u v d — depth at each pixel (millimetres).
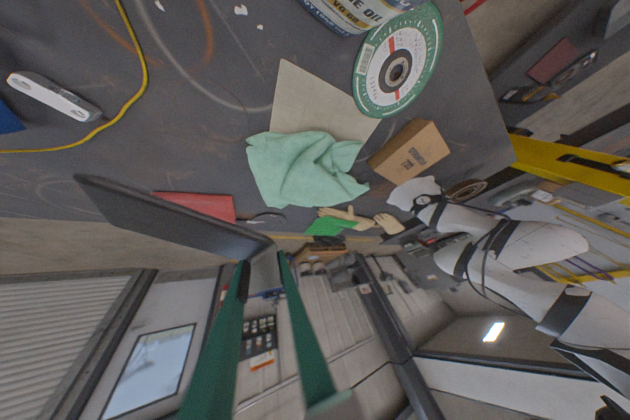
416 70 238
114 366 1679
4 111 176
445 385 2427
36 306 1652
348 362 2697
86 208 335
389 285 4573
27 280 1751
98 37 157
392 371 2889
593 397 1515
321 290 3443
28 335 1512
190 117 232
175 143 259
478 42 788
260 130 269
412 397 2460
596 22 683
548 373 1714
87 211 342
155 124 230
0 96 177
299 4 165
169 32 163
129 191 68
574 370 1610
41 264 1675
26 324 1553
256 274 99
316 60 206
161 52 174
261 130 270
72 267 1863
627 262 1498
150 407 1590
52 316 1651
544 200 809
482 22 725
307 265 3137
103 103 199
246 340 2154
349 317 3238
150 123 228
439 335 3818
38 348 1487
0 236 1226
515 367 1912
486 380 2093
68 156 243
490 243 317
